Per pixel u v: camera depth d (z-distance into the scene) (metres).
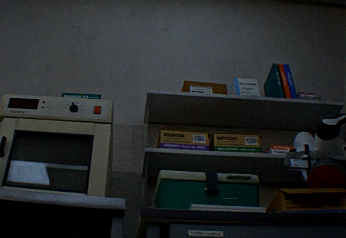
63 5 2.670
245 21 2.515
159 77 2.253
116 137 2.028
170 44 2.406
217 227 1.001
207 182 1.241
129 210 1.790
